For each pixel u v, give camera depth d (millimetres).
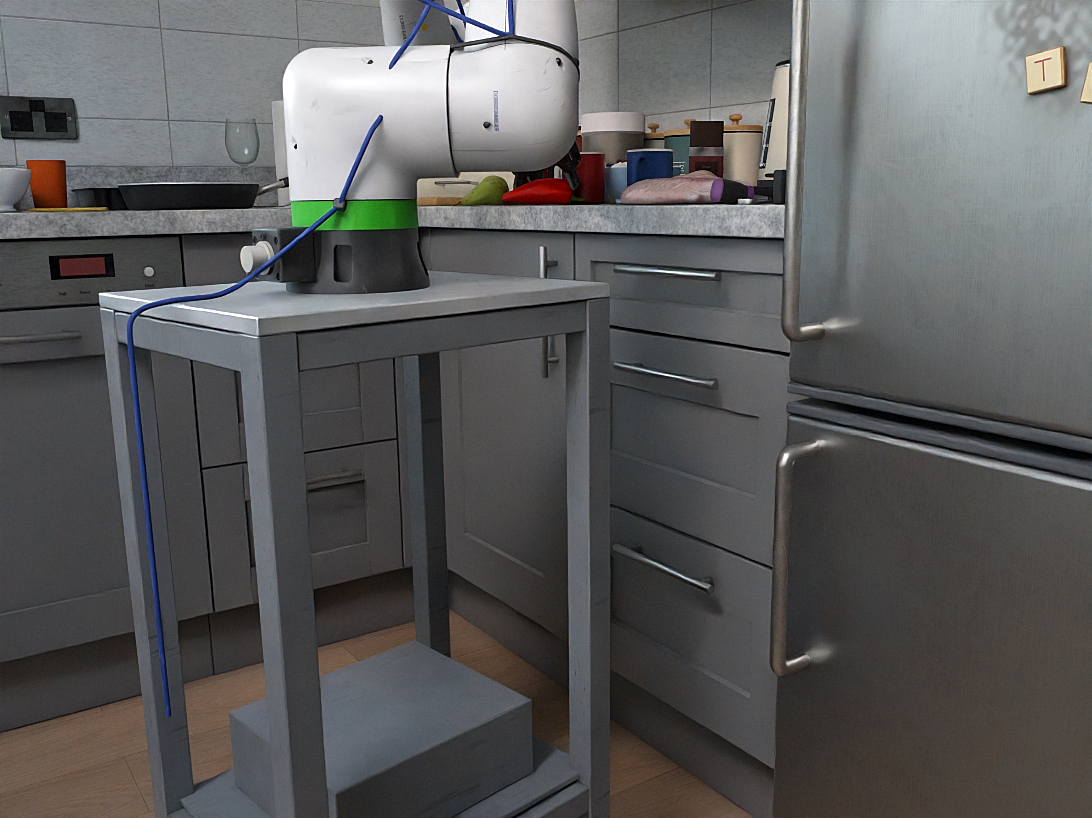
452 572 2228
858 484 1033
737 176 1900
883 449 1001
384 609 2154
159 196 1793
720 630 1412
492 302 997
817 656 1112
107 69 2151
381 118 987
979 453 914
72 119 2122
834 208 1013
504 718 1177
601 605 1183
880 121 955
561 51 1014
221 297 1000
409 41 1001
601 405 1133
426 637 1429
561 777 1218
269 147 2377
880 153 959
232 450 1856
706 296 1349
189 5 2224
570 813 1200
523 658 2009
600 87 2402
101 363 1709
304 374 1920
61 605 1729
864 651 1055
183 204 1803
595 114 1976
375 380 1999
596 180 1790
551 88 997
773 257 1230
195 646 1929
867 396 1016
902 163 940
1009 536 897
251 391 845
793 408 1096
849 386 1027
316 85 990
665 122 2225
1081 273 813
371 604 2134
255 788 1163
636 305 1466
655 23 2212
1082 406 827
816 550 1094
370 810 1053
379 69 990
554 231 1656
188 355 931
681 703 1497
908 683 1012
